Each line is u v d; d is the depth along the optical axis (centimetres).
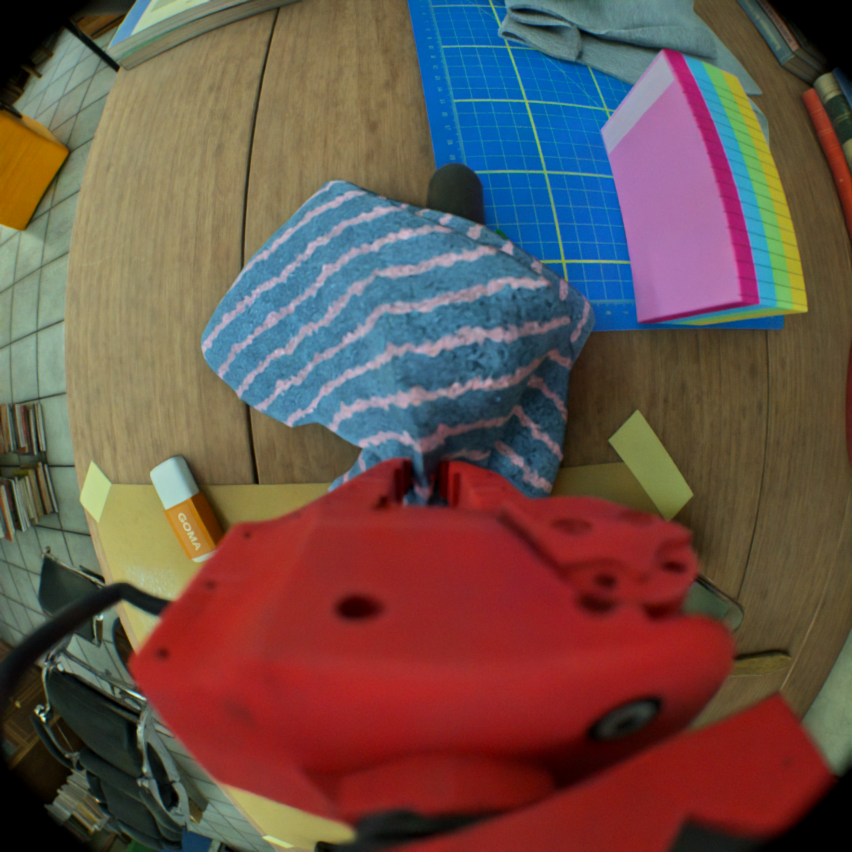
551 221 16.4
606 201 16.1
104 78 79.5
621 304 16.9
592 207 16.2
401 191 16.4
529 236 16.5
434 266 11.2
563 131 15.6
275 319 14.7
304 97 15.5
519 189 16.1
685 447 18.1
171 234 16.5
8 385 98.7
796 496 18.6
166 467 16.6
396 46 14.9
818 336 17.1
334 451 18.0
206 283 16.9
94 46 45.5
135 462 18.1
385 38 14.8
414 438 11.1
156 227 16.4
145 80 14.5
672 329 17.2
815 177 15.2
